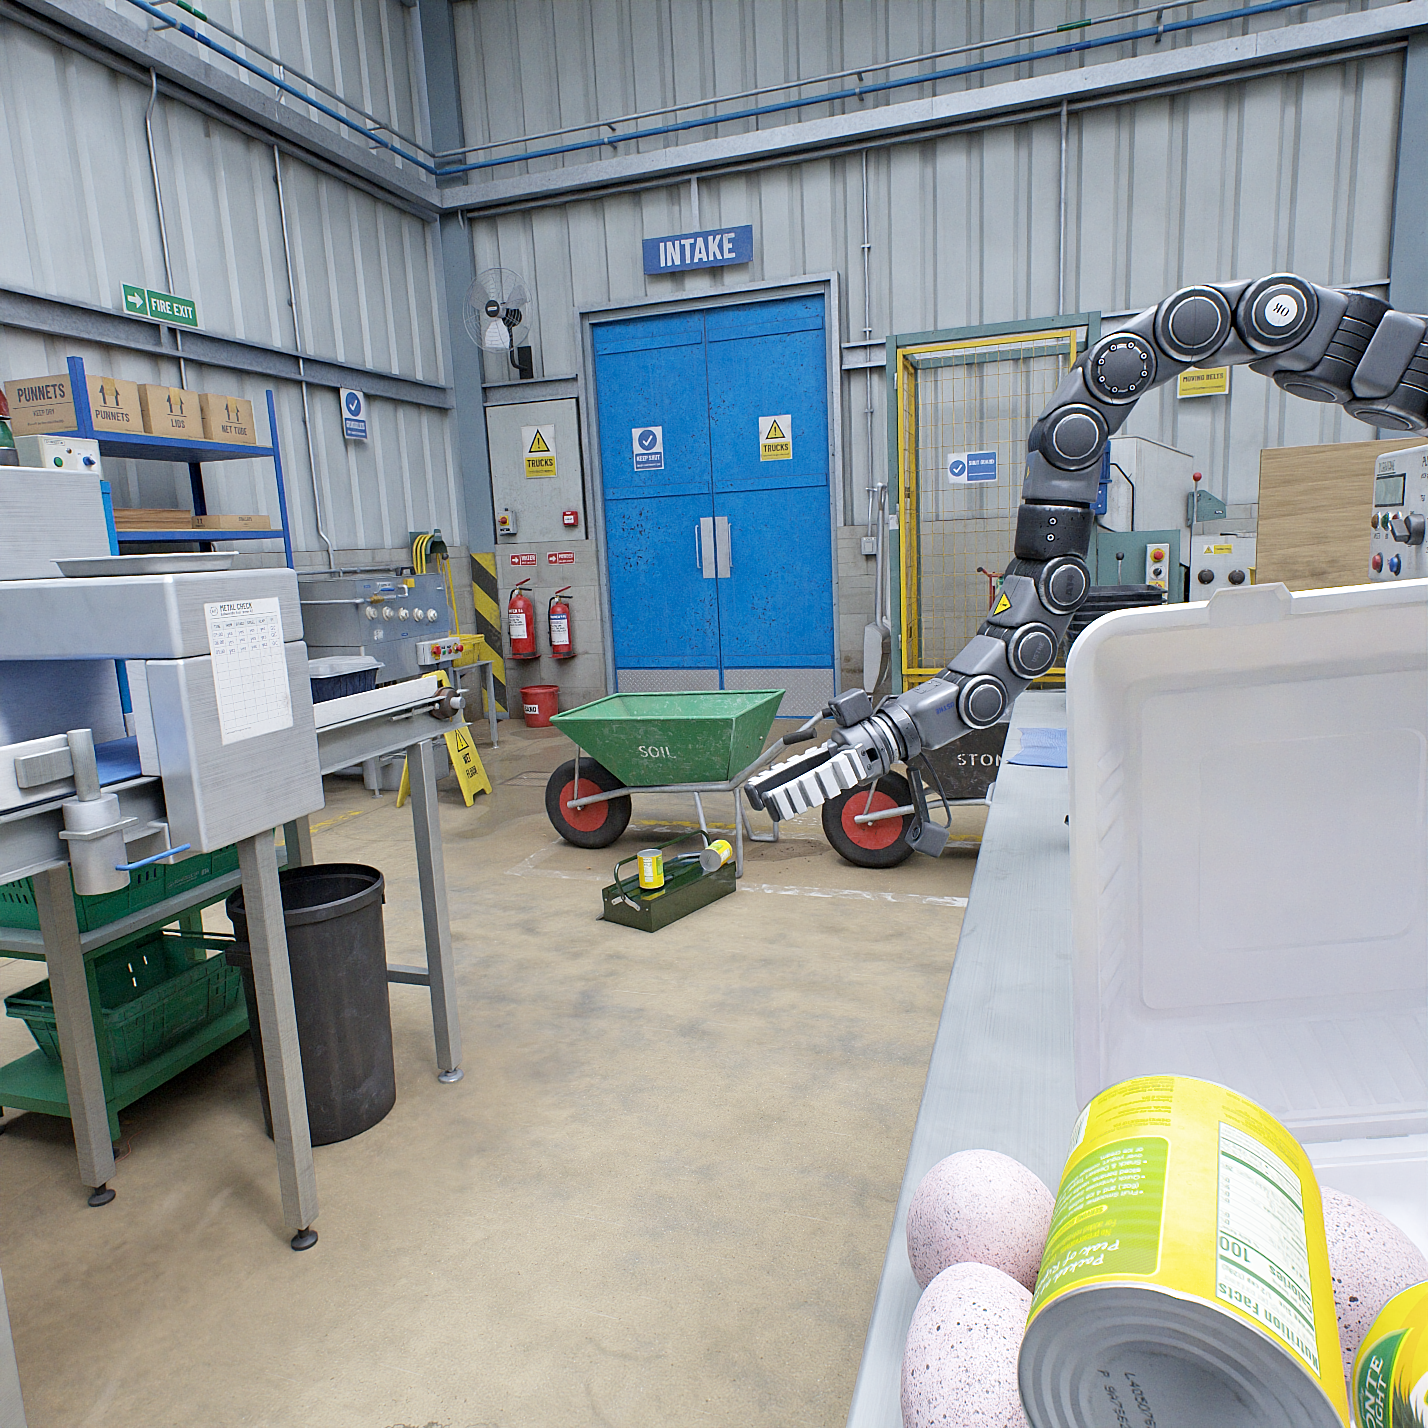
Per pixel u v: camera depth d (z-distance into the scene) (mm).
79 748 1344
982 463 4644
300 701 1658
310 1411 1394
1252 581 3165
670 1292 1573
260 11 5136
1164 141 5177
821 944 2868
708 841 3391
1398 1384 276
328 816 4573
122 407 3817
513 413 6547
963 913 3047
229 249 4961
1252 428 5267
